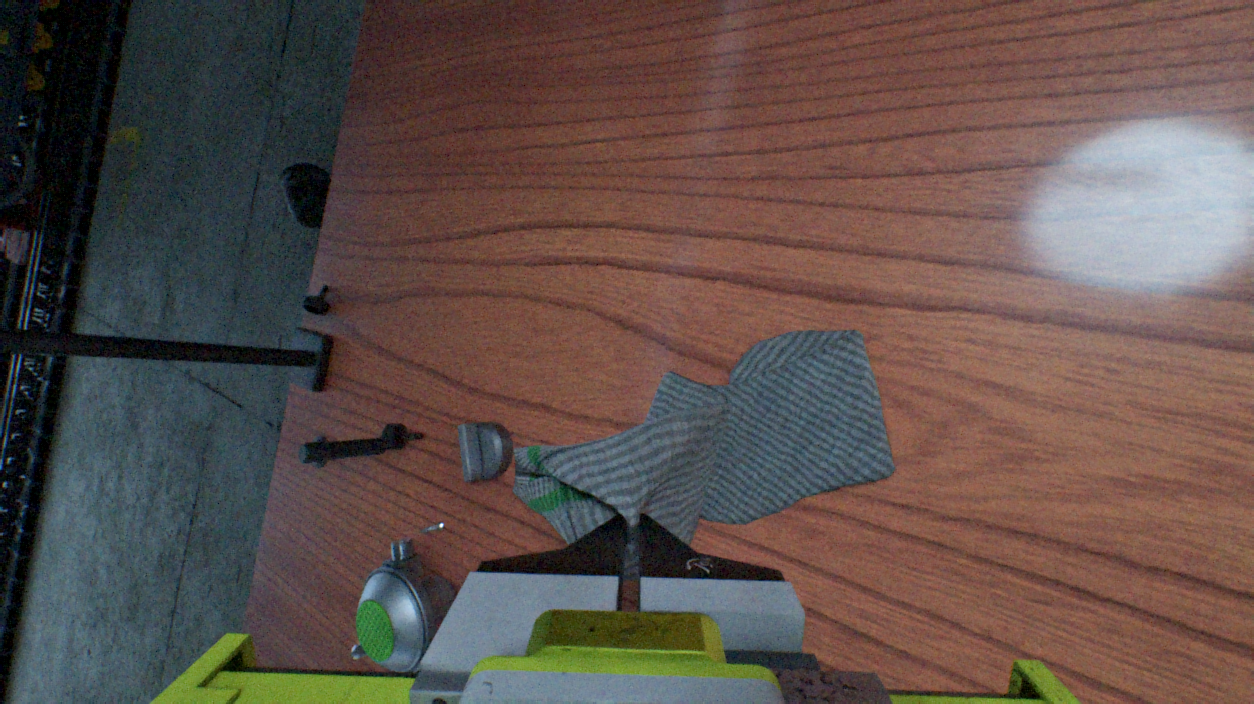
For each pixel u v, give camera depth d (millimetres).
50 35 3566
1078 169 224
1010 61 240
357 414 486
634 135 347
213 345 451
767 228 294
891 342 256
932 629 237
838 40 282
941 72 254
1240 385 193
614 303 344
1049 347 224
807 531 269
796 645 110
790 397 265
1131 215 213
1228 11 203
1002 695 107
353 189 522
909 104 261
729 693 77
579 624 88
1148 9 216
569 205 372
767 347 283
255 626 551
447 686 91
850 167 273
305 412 534
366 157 515
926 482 243
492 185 416
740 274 300
